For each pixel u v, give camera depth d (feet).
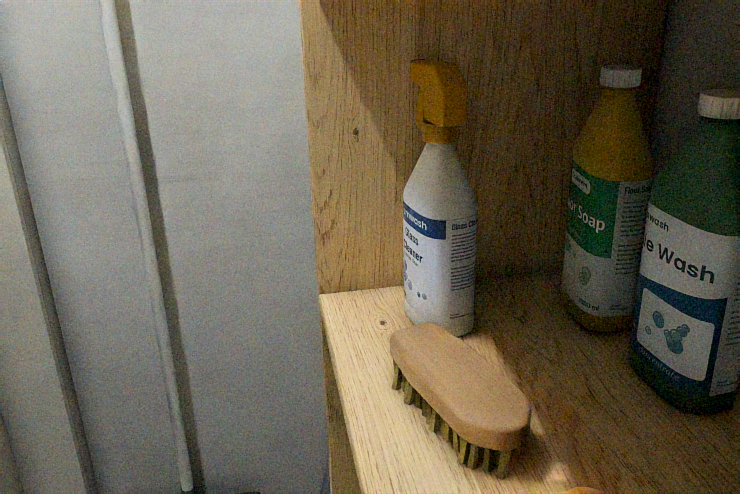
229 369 4.588
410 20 2.327
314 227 2.555
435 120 2.101
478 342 2.297
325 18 2.277
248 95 3.933
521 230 2.706
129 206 4.057
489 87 2.463
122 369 4.451
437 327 2.069
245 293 4.398
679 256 1.824
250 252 4.298
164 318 4.138
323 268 2.620
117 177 3.981
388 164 2.507
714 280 1.751
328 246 2.589
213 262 4.281
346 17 2.287
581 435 1.848
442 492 1.668
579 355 2.208
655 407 1.951
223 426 4.749
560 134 2.580
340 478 3.017
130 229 4.111
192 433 4.727
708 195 1.720
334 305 2.566
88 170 3.938
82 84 3.759
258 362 4.606
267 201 4.192
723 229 1.699
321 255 2.598
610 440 1.826
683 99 2.439
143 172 3.996
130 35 3.708
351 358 2.228
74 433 4.351
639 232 2.184
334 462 2.978
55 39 3.652
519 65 2.452
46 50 3.665
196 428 4.717
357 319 2.463
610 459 1.759
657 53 2.525
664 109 2.557
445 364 1.884
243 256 4.300
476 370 1.853
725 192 1.692
